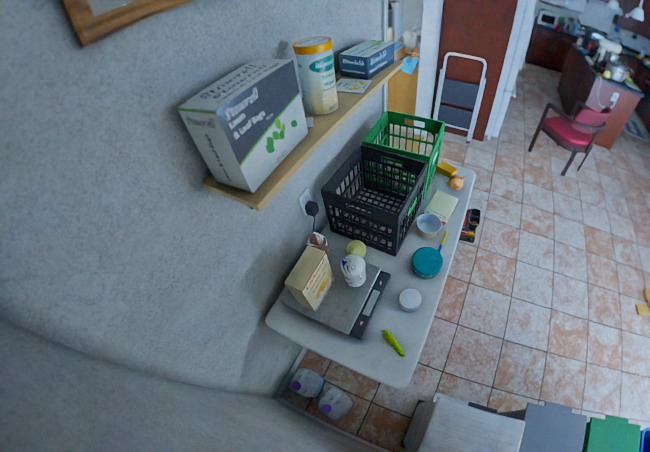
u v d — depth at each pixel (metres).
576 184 2.514
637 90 2.327
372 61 0.880
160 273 0.517
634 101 2.385
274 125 0.546
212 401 0.641
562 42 4.306
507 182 2.514
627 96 2.396
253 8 0.515
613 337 1.488
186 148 0.506
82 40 0.222
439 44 2.323
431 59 2.286
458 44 2.250
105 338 0.389
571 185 2.502
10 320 0.202
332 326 0.915
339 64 0.962
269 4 0.551
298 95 0.591
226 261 0.734
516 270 1.897
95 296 0.364
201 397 0.614
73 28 0.207
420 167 1.151
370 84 0.881
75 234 0.313
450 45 2.289
